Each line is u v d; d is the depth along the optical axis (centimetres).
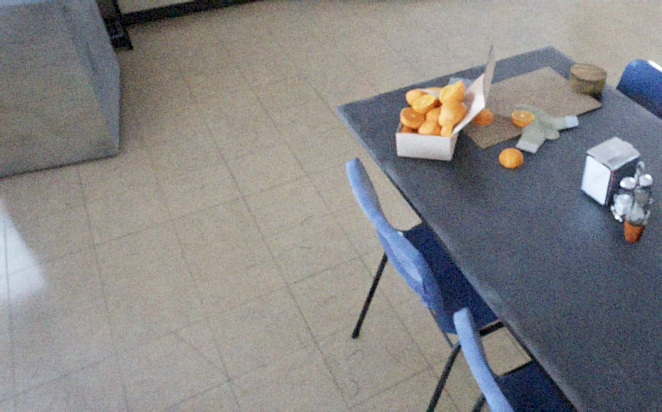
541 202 174.4
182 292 239.3
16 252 252.6
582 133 201.1
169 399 204.7
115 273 245.6
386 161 186.6
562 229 166.2
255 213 274.6
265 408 203.3
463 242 161.3
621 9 453.3
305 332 226.7
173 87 352.9
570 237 163.9
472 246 160.3
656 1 466.4
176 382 209.6
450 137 182.7
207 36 401.7
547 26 427.9
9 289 237.9
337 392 208.5
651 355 136.3
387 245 179.1
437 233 163.6
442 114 182.0
